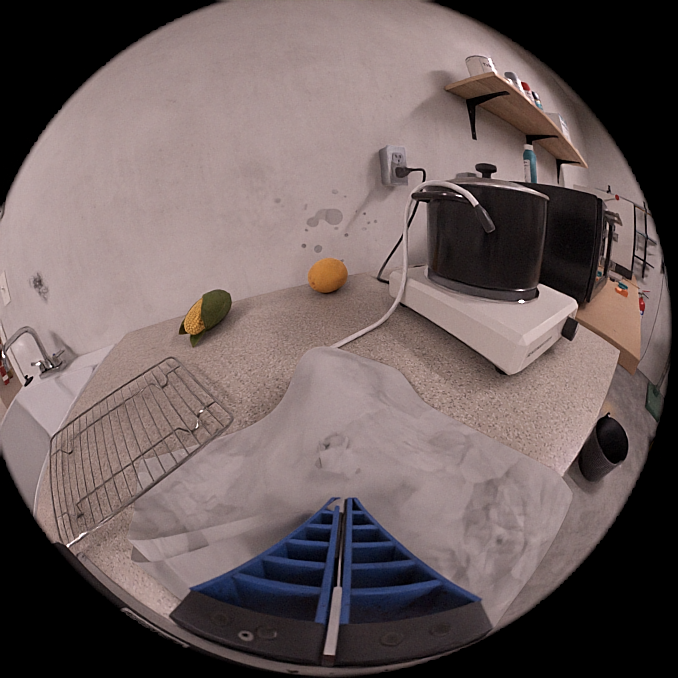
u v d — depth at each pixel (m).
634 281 0.445
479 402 0.190
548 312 0.200
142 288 0.447
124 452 0.167
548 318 0.189
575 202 0.236
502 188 0.171
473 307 0.232
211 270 0.493
